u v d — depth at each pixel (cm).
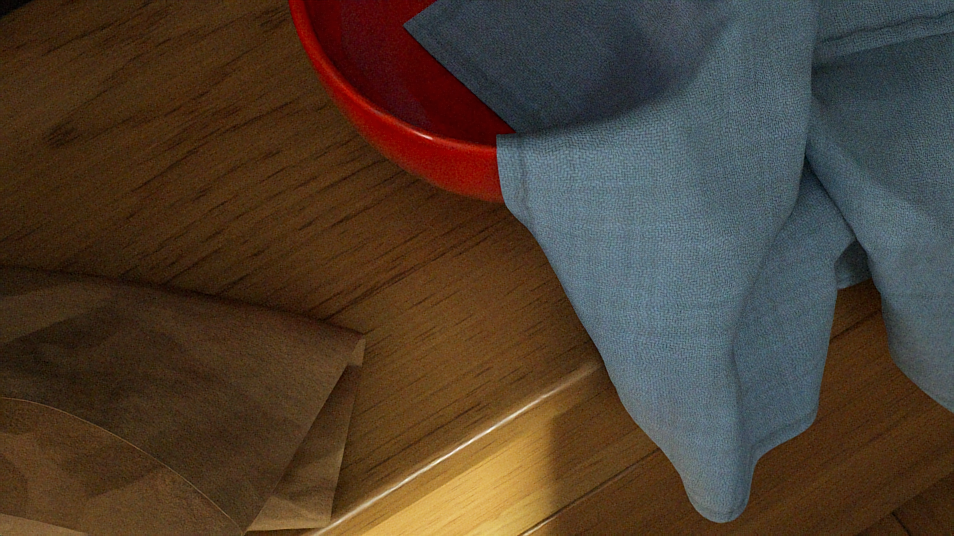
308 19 72.3
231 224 78.9
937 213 78.9
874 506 117.9
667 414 76.0
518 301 77.2
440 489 80.9
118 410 69.8
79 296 74.6
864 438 106.9
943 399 92.9
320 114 80.8
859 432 105.7
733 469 78.2
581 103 77.6
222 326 74.2
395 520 80.8
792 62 72.9
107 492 73.1
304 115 80.9
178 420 70.4
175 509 72.6
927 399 108.1
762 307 79.1
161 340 73.0
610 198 70.2
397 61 78.8
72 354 71.6
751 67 71.5
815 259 78.3
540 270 77.7
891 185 77.8
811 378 81.6
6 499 73.1
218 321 74.3
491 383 75.9
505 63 79.1
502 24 79.7
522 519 88.3
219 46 82.3
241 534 70.4
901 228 78.4
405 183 79.5
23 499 73.0
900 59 80.6
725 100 70.9
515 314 77.0
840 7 80.9
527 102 78.3
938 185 78.9
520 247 78.2
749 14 71.4
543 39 79.0
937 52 80.5
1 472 73.8
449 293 77.4
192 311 74.6
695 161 70.6
